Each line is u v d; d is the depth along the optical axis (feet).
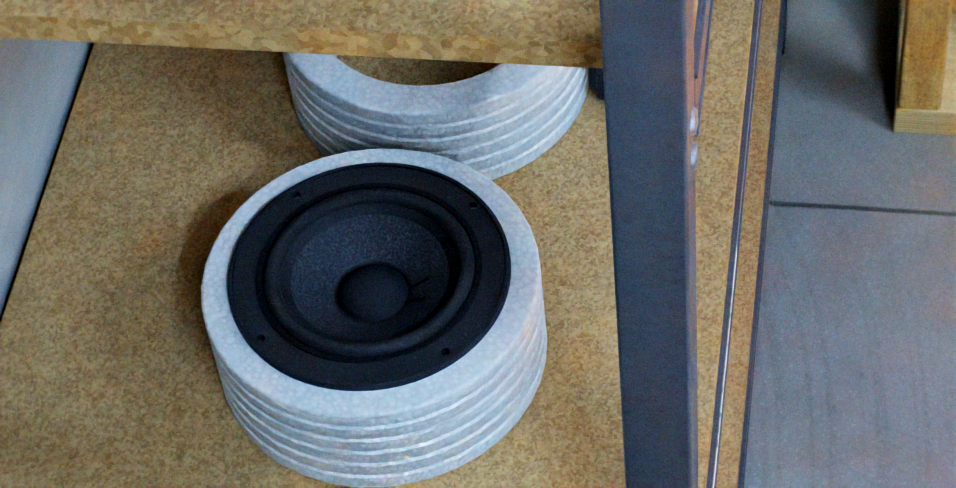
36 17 2.954
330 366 3.838
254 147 4.459
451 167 4.101
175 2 2.947
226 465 4.009
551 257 4.234
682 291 3.038
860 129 6.609
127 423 4.081
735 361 5.624
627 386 3.224
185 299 4.242
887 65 6.752
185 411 4.087
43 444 4.068
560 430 3.999
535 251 3.970
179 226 4.351
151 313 4.229
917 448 5.932
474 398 3.849
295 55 4.301
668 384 3.206
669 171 2.854
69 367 4.168
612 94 2.759
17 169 4.340
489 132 4.253
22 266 4.322
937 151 6.536
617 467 3.943
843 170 6.521
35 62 4.398
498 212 4.029
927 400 6.021
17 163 4.337
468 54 2.892
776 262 6.339
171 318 4.218
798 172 6.529
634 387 3.223
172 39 2.950
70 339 4.207
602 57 2.720
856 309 6.219
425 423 3.830
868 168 6.518
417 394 3.804
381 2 2.917
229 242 4.036
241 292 3.949
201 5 2.939
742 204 4.475
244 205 4.085
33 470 4.035
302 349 3.860
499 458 3.973
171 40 2.951
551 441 3.986
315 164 4.131
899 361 6.104
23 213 4.387
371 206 4.051
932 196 6.437
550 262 4.227
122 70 4.614
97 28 2.954
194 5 2.940
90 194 4.419
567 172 4.357
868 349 6.135
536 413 4.025
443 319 3.868
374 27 2.891
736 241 4.284
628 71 2.724
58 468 4.034
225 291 3.969
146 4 2.949
